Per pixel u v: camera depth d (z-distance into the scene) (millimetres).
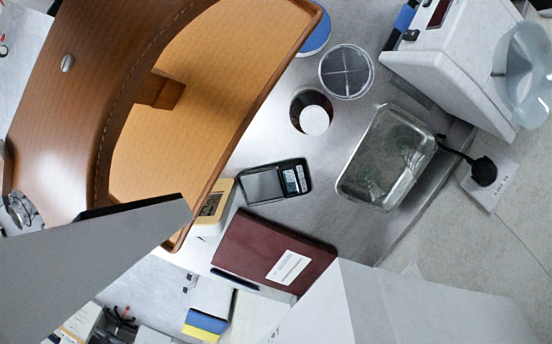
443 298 126
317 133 271
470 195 320
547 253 156
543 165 198
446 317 109
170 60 89
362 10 313
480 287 234
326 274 125
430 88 291
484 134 326
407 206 438
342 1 308
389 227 464
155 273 1879
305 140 405
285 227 482
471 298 140
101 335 1861
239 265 506
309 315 119
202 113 93
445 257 320
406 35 251
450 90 230
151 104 75
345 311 94
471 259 271
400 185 432
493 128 229
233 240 474
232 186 407
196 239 497
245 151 412
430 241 368
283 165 405
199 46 88
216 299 1532
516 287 180
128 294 2086
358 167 424
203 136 95
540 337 111
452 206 351
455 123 382
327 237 496
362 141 377
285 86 367
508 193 248
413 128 393
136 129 93
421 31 231
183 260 528
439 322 103
